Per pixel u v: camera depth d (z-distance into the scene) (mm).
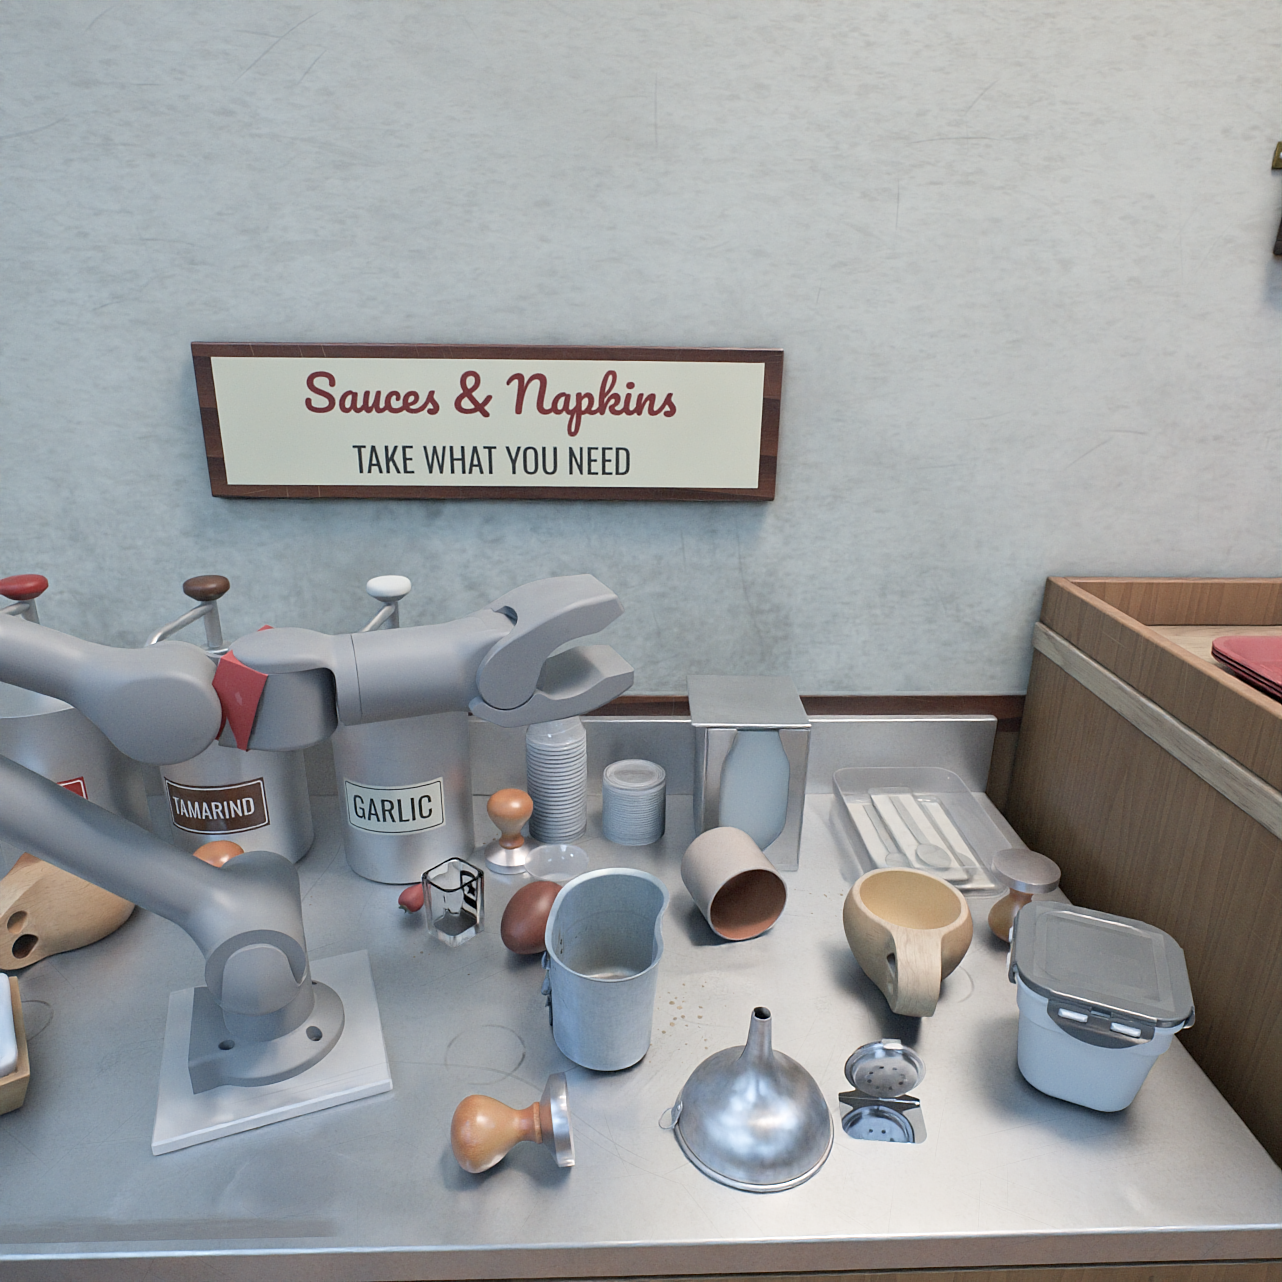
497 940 830
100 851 586
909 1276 576
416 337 920
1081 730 950
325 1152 614
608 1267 562
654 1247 557
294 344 904
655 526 996
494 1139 586
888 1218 575
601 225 891
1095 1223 573
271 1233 558
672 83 851
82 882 798
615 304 916
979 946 831
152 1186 587
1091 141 881
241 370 909
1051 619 1016
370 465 947
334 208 876
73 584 993
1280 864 664
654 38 838
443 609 1019
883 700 1074
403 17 825
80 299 895
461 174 870
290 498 970
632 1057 679
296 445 937
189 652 599
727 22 835
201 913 622
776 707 925
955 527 1009
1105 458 988
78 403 929
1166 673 803
